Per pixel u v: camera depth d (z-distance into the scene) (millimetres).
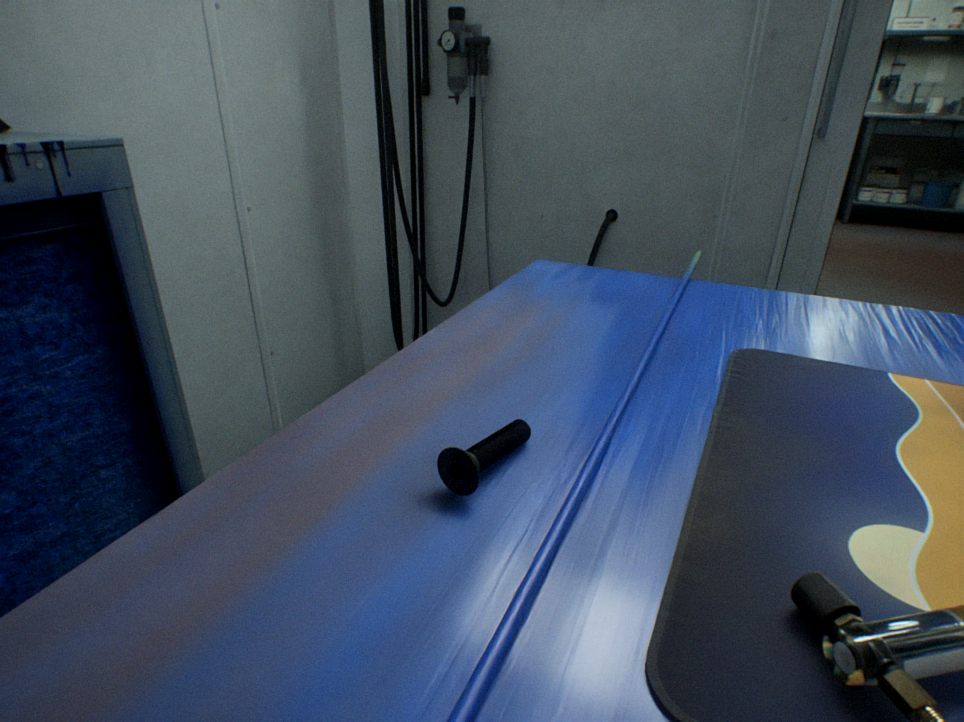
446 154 1659
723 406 418
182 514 307
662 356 504
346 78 1579
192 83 1181
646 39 1334
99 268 844
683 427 396
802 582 245
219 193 1296
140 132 1102
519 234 1661
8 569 807
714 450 366
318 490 328
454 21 1426
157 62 1105
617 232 1540
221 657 229
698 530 298
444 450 323
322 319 1713
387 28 1560
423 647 235
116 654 229
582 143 1488
